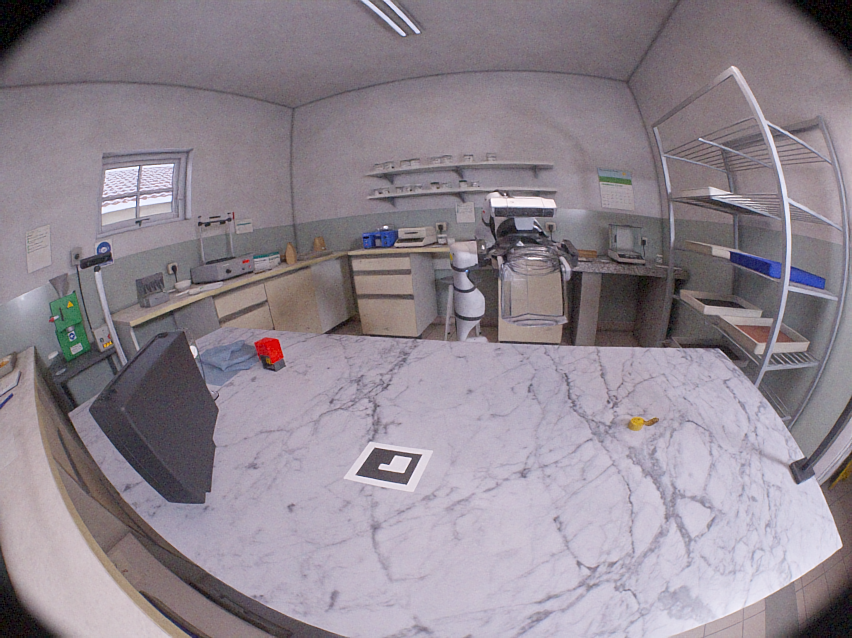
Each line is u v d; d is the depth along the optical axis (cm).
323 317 273.3
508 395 57.5
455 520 29.5
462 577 19.9
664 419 41.7
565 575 17.4
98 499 24.1
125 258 133.1
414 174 254.3
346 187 275.3
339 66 159.3
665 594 7.9
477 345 81.7
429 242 241.2
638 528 21.3
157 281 134.3
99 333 91.8
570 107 184.5
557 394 55.9
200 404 38.7
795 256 51.2
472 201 252.3
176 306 129.6
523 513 29.3
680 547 14.7
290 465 39.6
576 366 65.9
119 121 72.5
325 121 247.2
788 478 12.8
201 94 127.6
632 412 46.1
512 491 33.6
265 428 48.8
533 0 47.8
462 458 41.5
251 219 246.7
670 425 39.7
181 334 38.8
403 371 70.0
